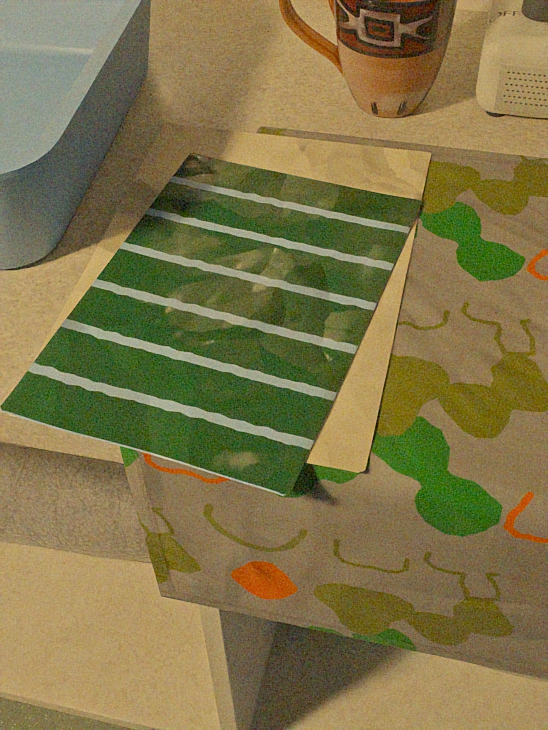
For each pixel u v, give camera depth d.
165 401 0.512
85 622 1.020
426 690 0.958
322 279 0.577
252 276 0.581
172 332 0.550
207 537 0.552
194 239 0.607
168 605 1.031
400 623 0.572
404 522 0.491
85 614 1.026
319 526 0.513
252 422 0.499
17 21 0.762
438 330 0.548
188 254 0.597
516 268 0.583
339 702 0.952
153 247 0.602
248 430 0.495
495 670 0.970
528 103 0.673
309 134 0.688
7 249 0.575
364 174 0.651
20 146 0.682
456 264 0.587
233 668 0.789
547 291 0.568
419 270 0.584
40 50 0.772
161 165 0.664
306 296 0.567
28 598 1.042
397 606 0.557
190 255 0.596
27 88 0.736
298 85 0.735
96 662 0.988
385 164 0.658
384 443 0.491
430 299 0.566
